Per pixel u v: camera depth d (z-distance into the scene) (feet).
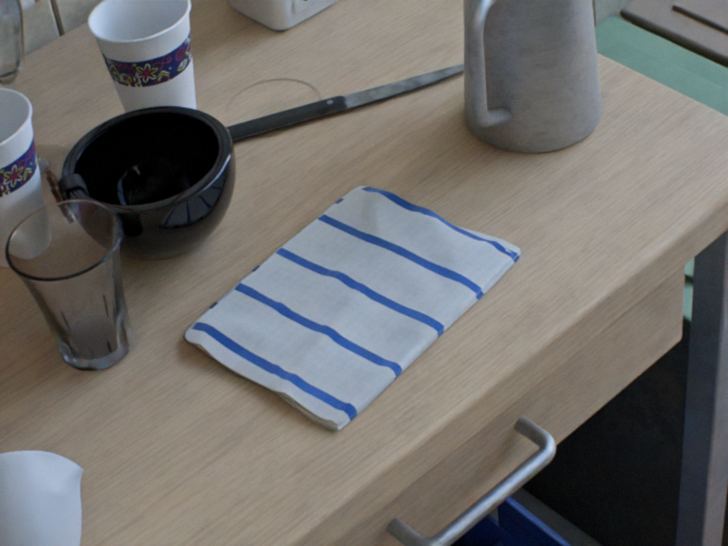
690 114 3.766
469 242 3.440
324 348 3.247
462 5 4.261
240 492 3.007
